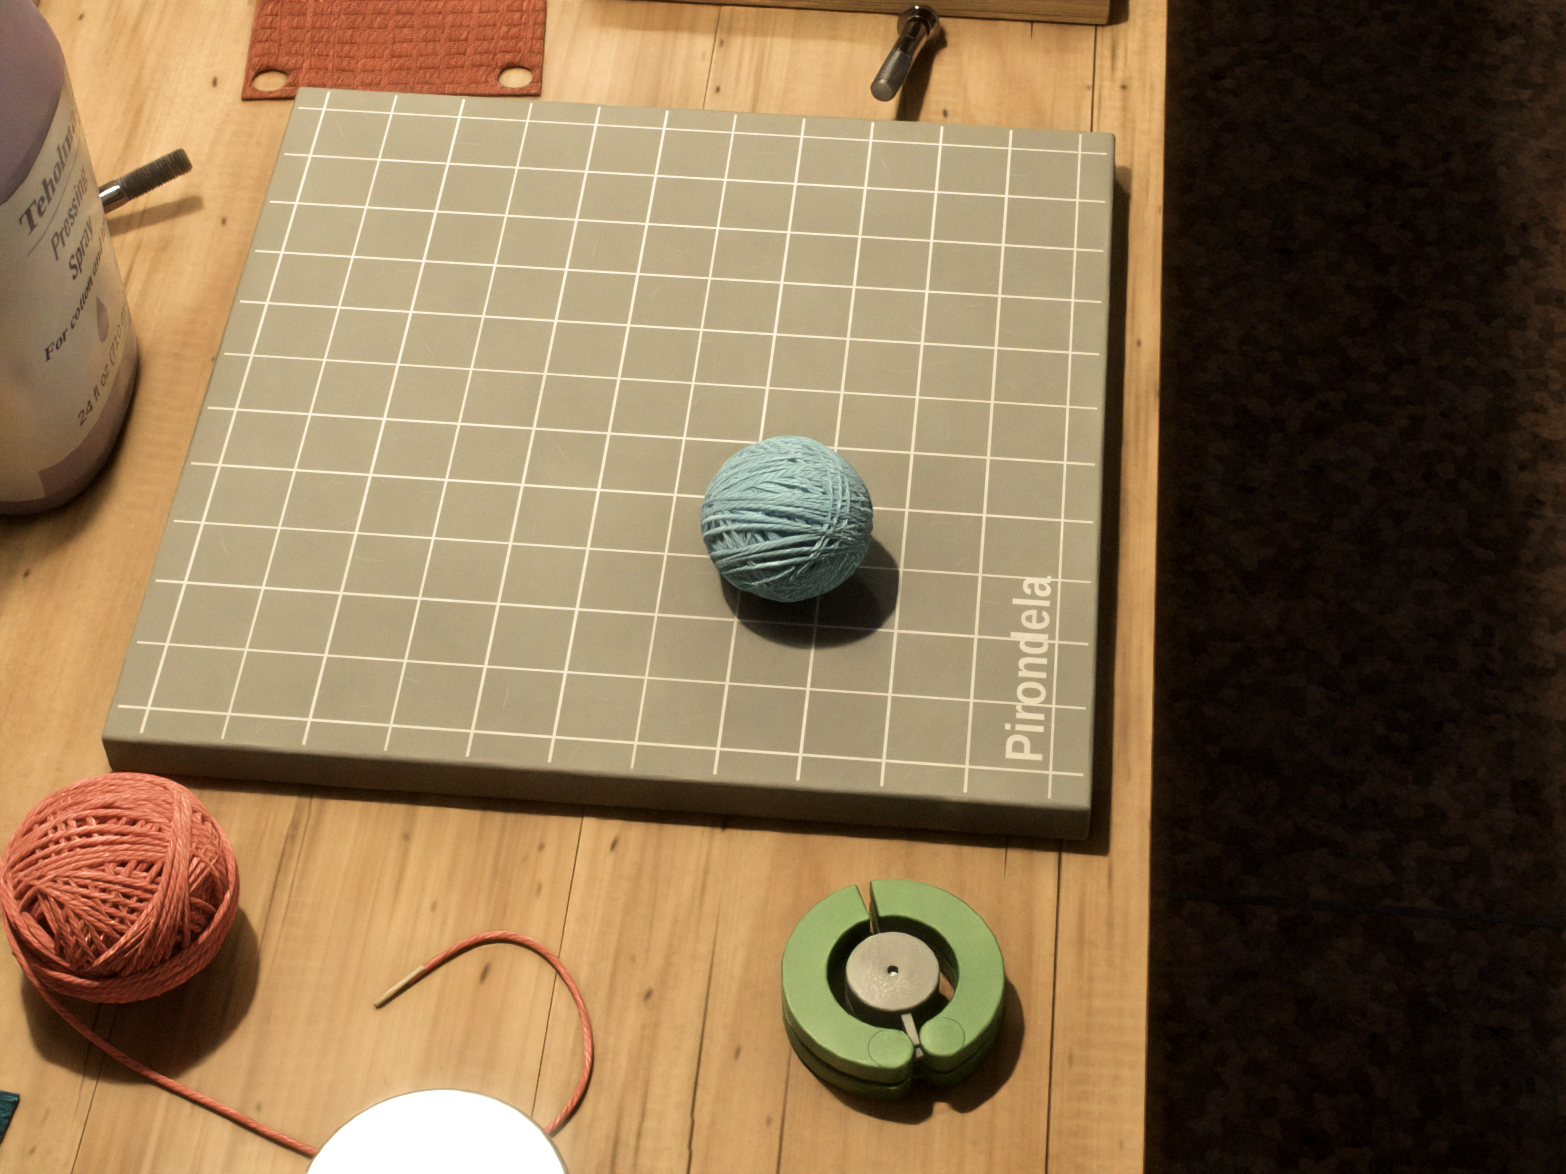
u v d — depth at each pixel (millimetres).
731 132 1075
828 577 908
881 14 1146
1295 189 2158
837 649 921
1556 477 1976
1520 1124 1664
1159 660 1879
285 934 877
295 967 870
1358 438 2000
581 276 1028
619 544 949
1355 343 2057
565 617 930
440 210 1050
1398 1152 1653
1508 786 1813
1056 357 1001
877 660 918
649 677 915
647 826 901
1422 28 2273
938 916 856
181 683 915
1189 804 1807
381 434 981
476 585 939
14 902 829
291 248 1039
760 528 898
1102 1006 859
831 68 1126
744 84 1120
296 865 893
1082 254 1033
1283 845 1787
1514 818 1798
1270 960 1735
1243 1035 1702
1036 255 1033
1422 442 1997
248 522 957
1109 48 1132
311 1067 848
